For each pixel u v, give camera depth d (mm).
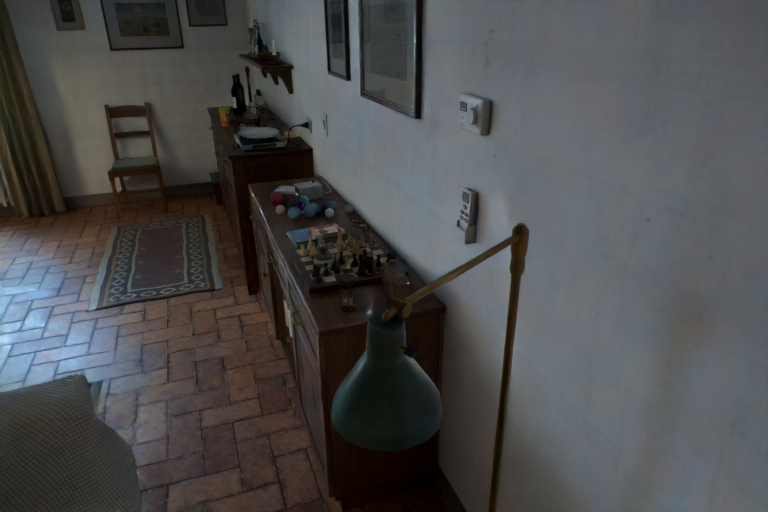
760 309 737
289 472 2143
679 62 797
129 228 4611
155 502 2020
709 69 754
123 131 5046
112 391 2621
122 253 4127
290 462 2191
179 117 5163
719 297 794
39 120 4572
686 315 855
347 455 1851
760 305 737
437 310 1720
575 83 1013
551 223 1148
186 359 2856
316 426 1955
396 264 1798
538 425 1320
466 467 1781
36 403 1288
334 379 1706
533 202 1198
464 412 1728
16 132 4530
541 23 1079
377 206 2245
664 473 951
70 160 4989
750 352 761
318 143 3085
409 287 1682
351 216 2495
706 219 795
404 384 762
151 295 3501
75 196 5121
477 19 1300
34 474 1208
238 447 2271
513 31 1171
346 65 2294
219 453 2241
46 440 1236
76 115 4866
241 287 3601
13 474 1186
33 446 1225
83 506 1273
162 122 5129
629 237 944
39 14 4493
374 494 1993
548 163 1126
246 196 3245
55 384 1353
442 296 1752
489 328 1482
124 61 4830
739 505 816
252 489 2071
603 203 992
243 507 1994
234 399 2554
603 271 1019
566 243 1111
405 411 756
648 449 979
